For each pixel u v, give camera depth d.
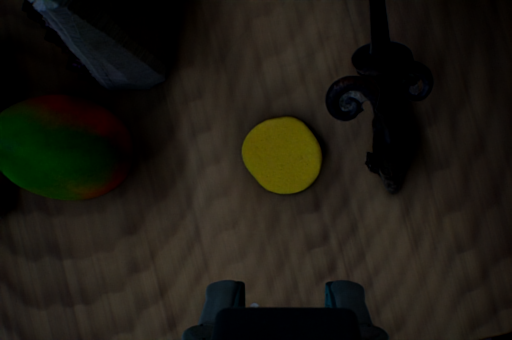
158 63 0.436
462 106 0.427
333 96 0.392
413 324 0.429
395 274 0.431
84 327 0.459
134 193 0.455
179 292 0.450
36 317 0.464
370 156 0.407
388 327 0.432
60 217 0.462
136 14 0.403
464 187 0.426
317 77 0.440
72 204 0.461
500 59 0.424
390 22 0.434
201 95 0.450
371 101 0.394
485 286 0.424
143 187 0.455
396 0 0.433
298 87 0.441
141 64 0.416
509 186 0.422
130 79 0.426
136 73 0.423
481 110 0.425
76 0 0.334
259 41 0.445
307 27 0.441
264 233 0.443
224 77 0.448
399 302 0.431
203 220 0.449
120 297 0.456
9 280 0.467
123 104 0.457
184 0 0.452
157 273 0.453
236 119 0.447
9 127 0.378
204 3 0.451
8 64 0.469
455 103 0.428
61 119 0.387
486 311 0.423
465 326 0.425
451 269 0.427
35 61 0.467
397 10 0.433
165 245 0.452
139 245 0.454
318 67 0.440
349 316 0.150
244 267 0.445
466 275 0.425
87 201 0.460
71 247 0.461
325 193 0.438
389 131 0.397
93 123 0.398
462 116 0.427
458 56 0.428
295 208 0.441
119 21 0.379
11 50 0.469
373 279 0.433
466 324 0.425
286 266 0.441
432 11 0.430
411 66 0.384
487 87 0.425
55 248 0.463
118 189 0.457
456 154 0.427
